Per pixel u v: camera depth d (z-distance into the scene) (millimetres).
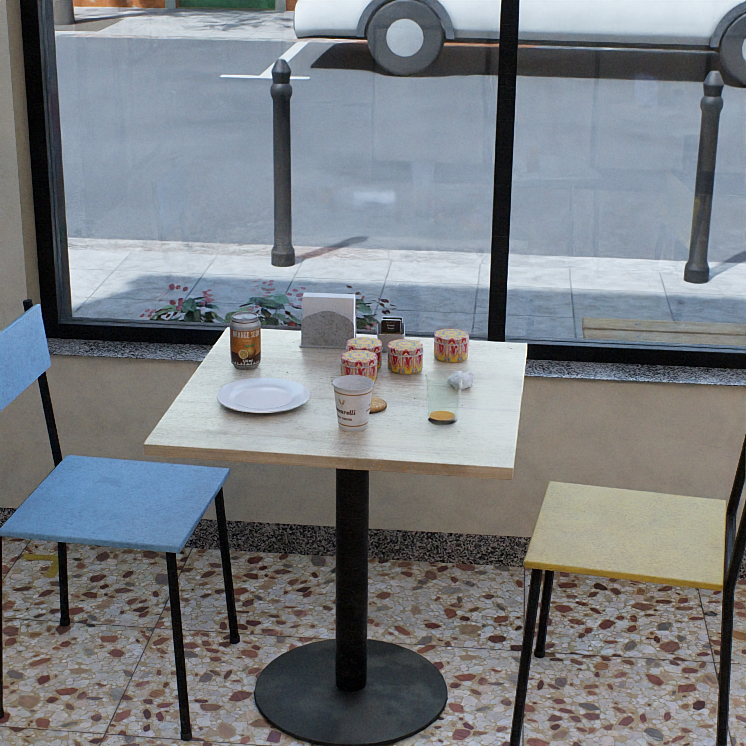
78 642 3482
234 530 3914
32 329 3218
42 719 3178
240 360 3120
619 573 2882
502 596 3717
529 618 2970
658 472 3733
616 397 3673
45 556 3889
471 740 3125
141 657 3423
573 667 3403
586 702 3266
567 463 3749
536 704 3257
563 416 3705
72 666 3382
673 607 3672
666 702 3269
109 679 3332
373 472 3813
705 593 3741
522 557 3856
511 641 3511
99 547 3943
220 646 3474
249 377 3091
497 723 3186
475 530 3842
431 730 3159
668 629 3570
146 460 3868
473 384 3067
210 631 3538
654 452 3715
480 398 2992
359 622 3196
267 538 3913
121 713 3204
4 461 3912
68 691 3283
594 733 3154
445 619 3606
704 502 3187
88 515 3093
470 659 3432
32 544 3954
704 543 3002
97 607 3640
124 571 3818
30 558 3877
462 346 3183
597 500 3191
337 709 3192
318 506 3864
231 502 3886
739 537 2809
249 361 3122
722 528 3068
